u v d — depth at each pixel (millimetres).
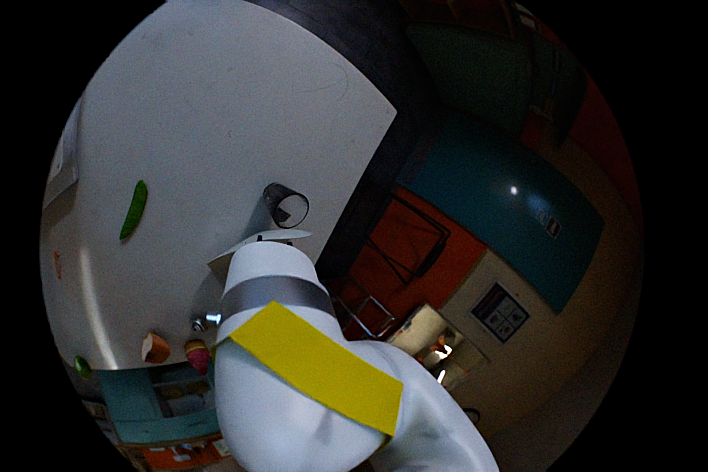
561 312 780
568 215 734
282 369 56
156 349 192
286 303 86
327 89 199
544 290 913
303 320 81
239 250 134
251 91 146
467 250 1442
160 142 112
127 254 136
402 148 1591
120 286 137
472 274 1412
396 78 993
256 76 136
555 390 562
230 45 88
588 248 573
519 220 1082
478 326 1345
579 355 473
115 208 100
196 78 94
